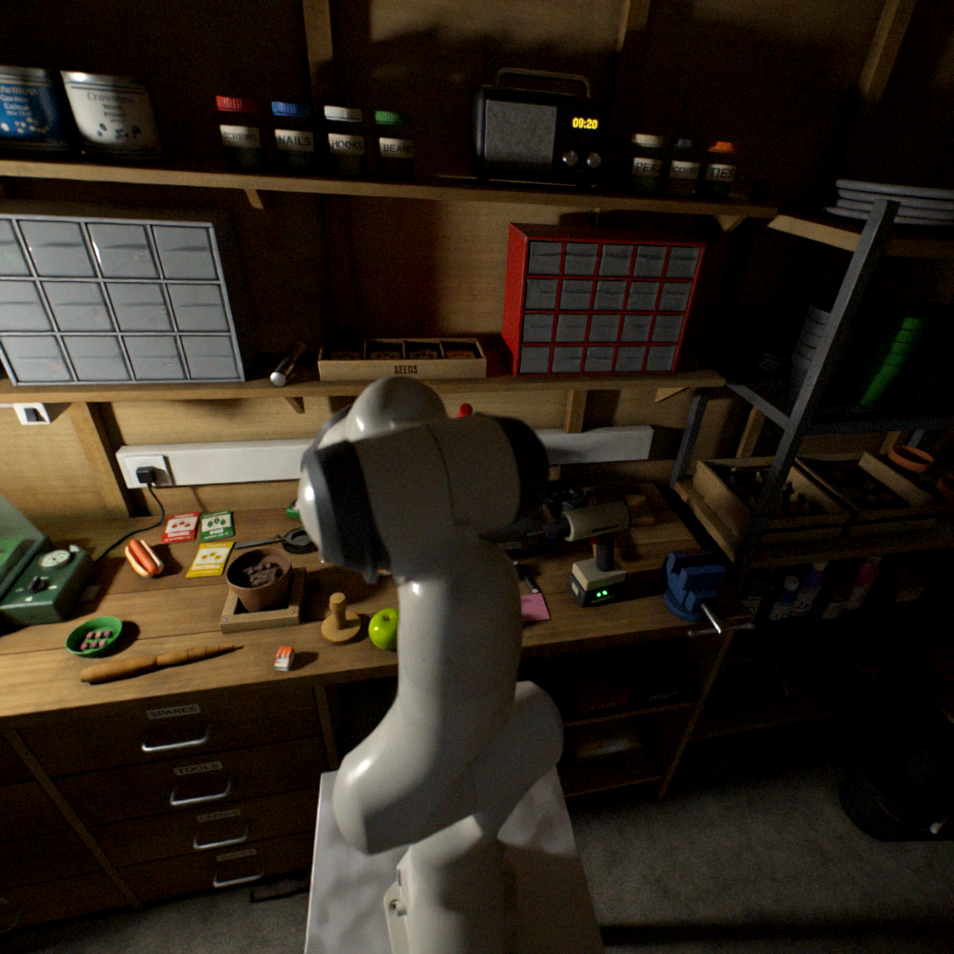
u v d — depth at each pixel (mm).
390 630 1050
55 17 901
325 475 405
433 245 1220
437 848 607
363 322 1278
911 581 1727
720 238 1212
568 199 1001
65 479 1326
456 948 642
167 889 1386
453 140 1119
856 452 1738
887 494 1628
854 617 1785
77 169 824
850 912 1524
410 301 1276
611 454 1595
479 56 1053
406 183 952
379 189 926
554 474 1646
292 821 1342
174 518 1371
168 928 1384
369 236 1182
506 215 1219
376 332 1297
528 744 568
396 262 1222
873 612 1811
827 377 1105
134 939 1361
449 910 653
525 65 1077
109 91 821
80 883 1287
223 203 1091
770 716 1896
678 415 1628
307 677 1031
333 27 983
